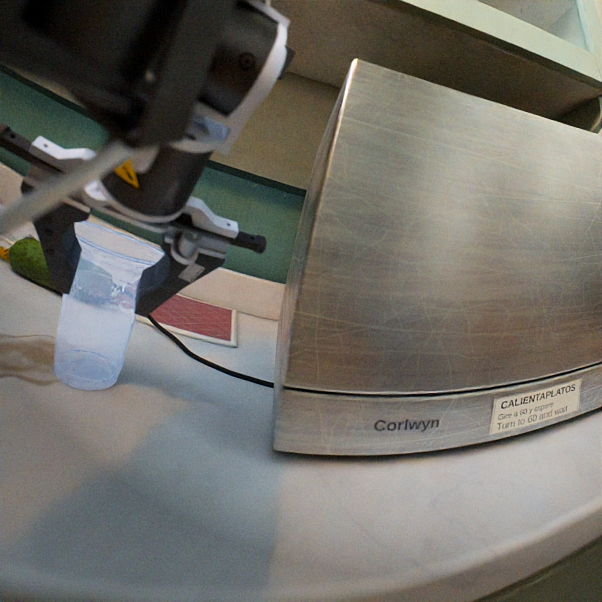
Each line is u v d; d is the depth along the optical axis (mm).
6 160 323
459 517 75
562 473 105
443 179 244
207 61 87
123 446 65
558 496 84
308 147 635
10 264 156
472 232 230
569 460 118
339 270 183
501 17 536
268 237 517
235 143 576
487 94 658
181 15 69
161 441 82
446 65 587
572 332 210
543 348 196
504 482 103
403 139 248
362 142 234
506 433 149
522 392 172
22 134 362
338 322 165
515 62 552
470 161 261
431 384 159
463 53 550
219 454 92
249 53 132
